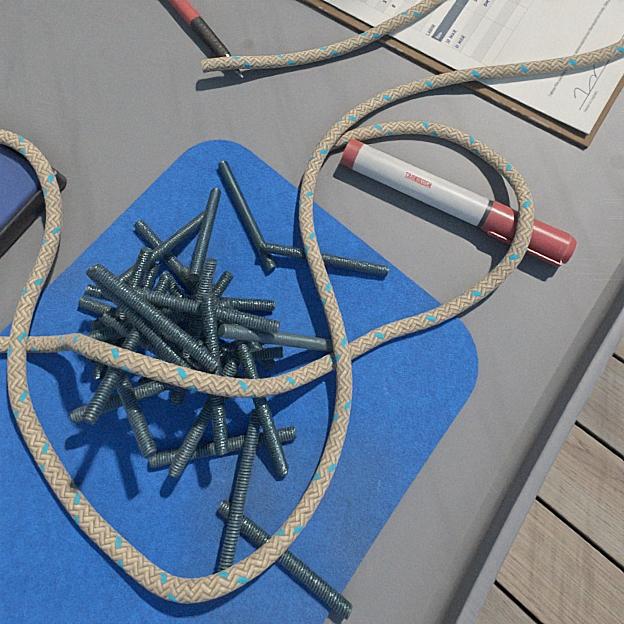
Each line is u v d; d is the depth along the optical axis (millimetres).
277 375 314
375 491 295
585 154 357
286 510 293
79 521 288
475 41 380
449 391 309
